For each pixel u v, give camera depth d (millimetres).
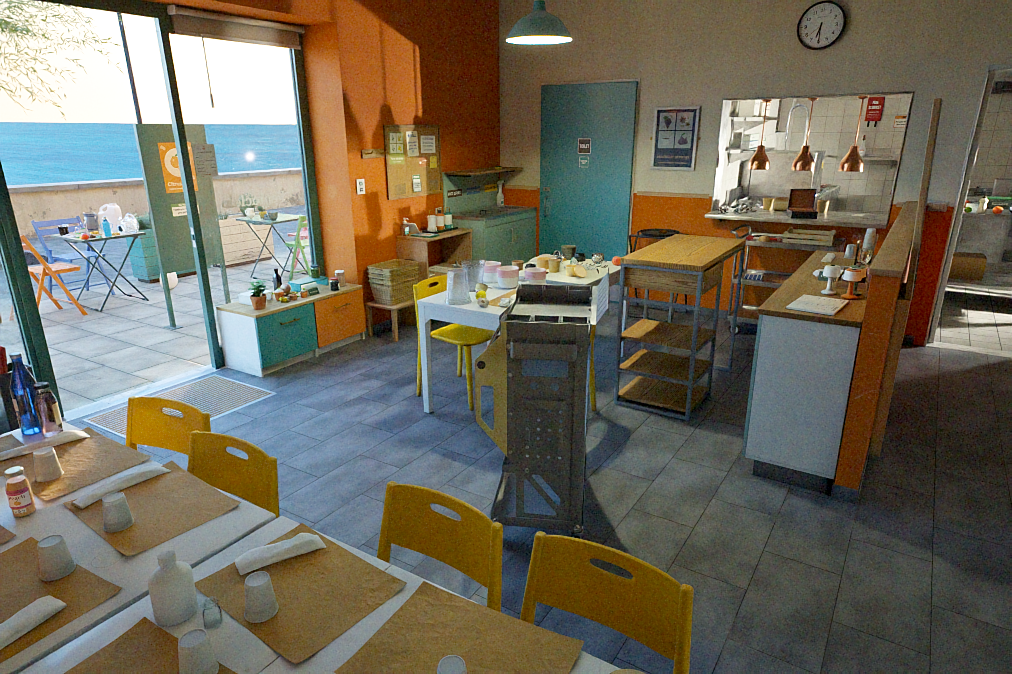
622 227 6466
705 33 5651
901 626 2435
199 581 1540
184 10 4285
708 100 5779
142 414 2524
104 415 4213
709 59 5688
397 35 5483
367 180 5460
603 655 2295
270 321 4785
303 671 1289
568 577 1649
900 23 4935
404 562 2781
